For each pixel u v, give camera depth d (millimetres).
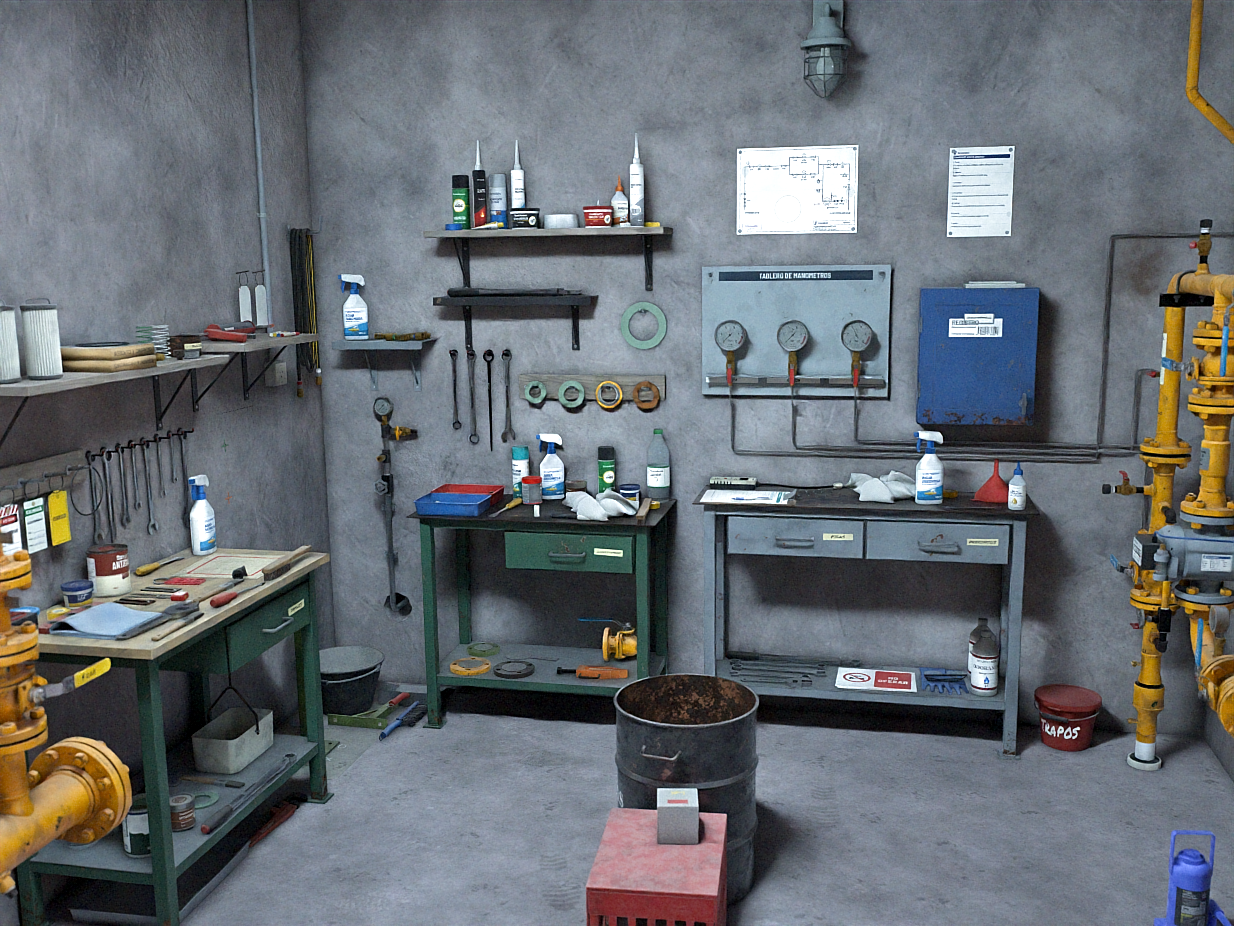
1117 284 4035
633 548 4143
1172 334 3740
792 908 3161
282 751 3720
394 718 4504
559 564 4197
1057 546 4226
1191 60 3592
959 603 4335
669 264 4348
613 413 4490
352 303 4529
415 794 3863
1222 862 3368
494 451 4618
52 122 3162
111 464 3442
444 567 4749
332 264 4628
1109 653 4252
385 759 4136
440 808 3763
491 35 4342
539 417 4555
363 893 3265
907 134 4095
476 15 4341
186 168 3775
